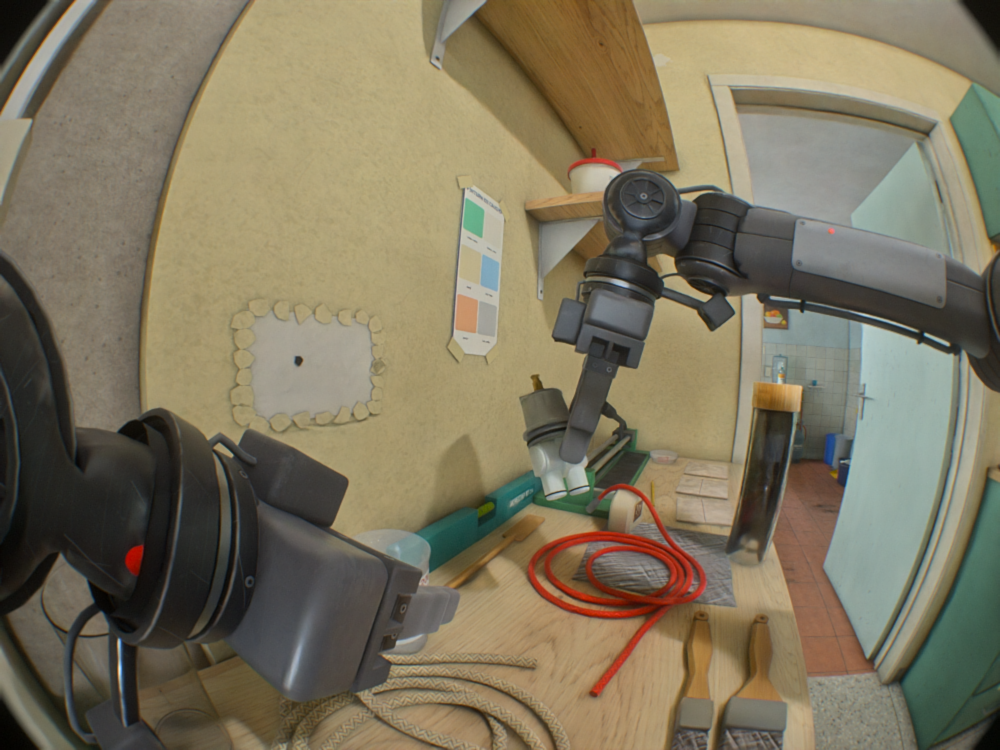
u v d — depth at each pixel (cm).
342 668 7.2
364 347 34.0
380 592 8.9
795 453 357.8
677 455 96.9
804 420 377.8
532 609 33.5
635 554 44.5
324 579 7.2
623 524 49.9
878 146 97.9
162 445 6.5
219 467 8.0
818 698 60.3
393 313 37.2
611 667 23.6
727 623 27.6
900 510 80.9
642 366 101.4
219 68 15.2
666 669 23.1
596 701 20.5
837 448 311.4
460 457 49.5
